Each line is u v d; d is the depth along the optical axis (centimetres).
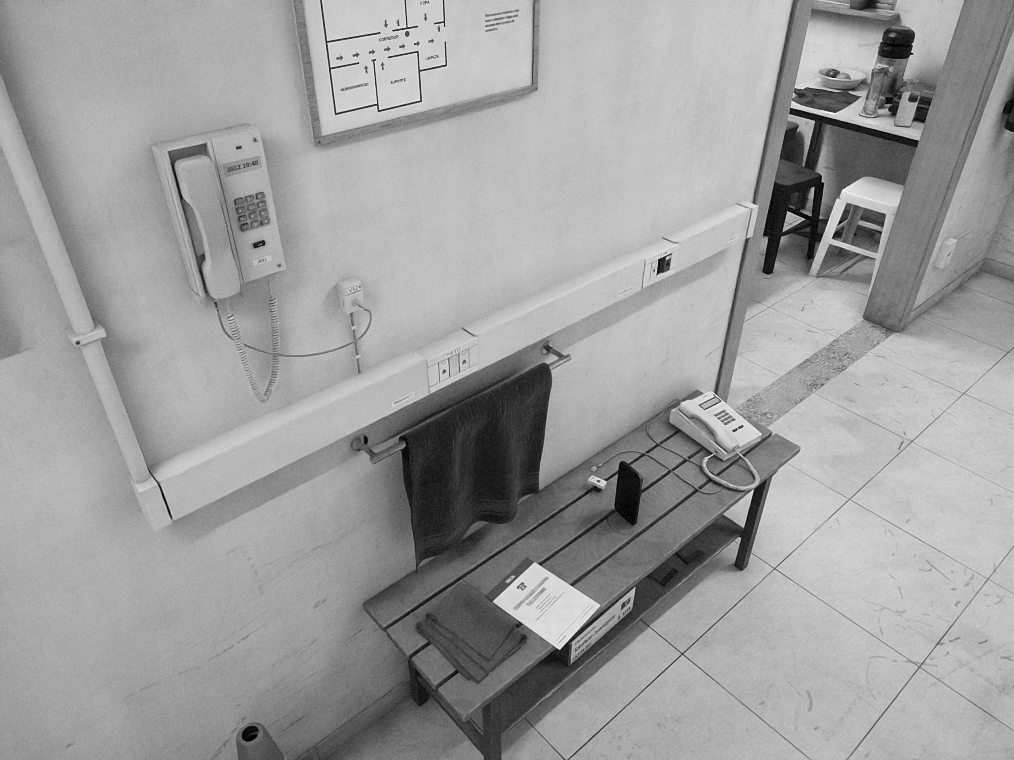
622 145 158.8
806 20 181.7
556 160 147.7
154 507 115.5
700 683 202.6
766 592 226.7
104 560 119.8
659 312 198.7
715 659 208.4
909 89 351.8
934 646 212.0
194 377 116.0
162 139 97.6
